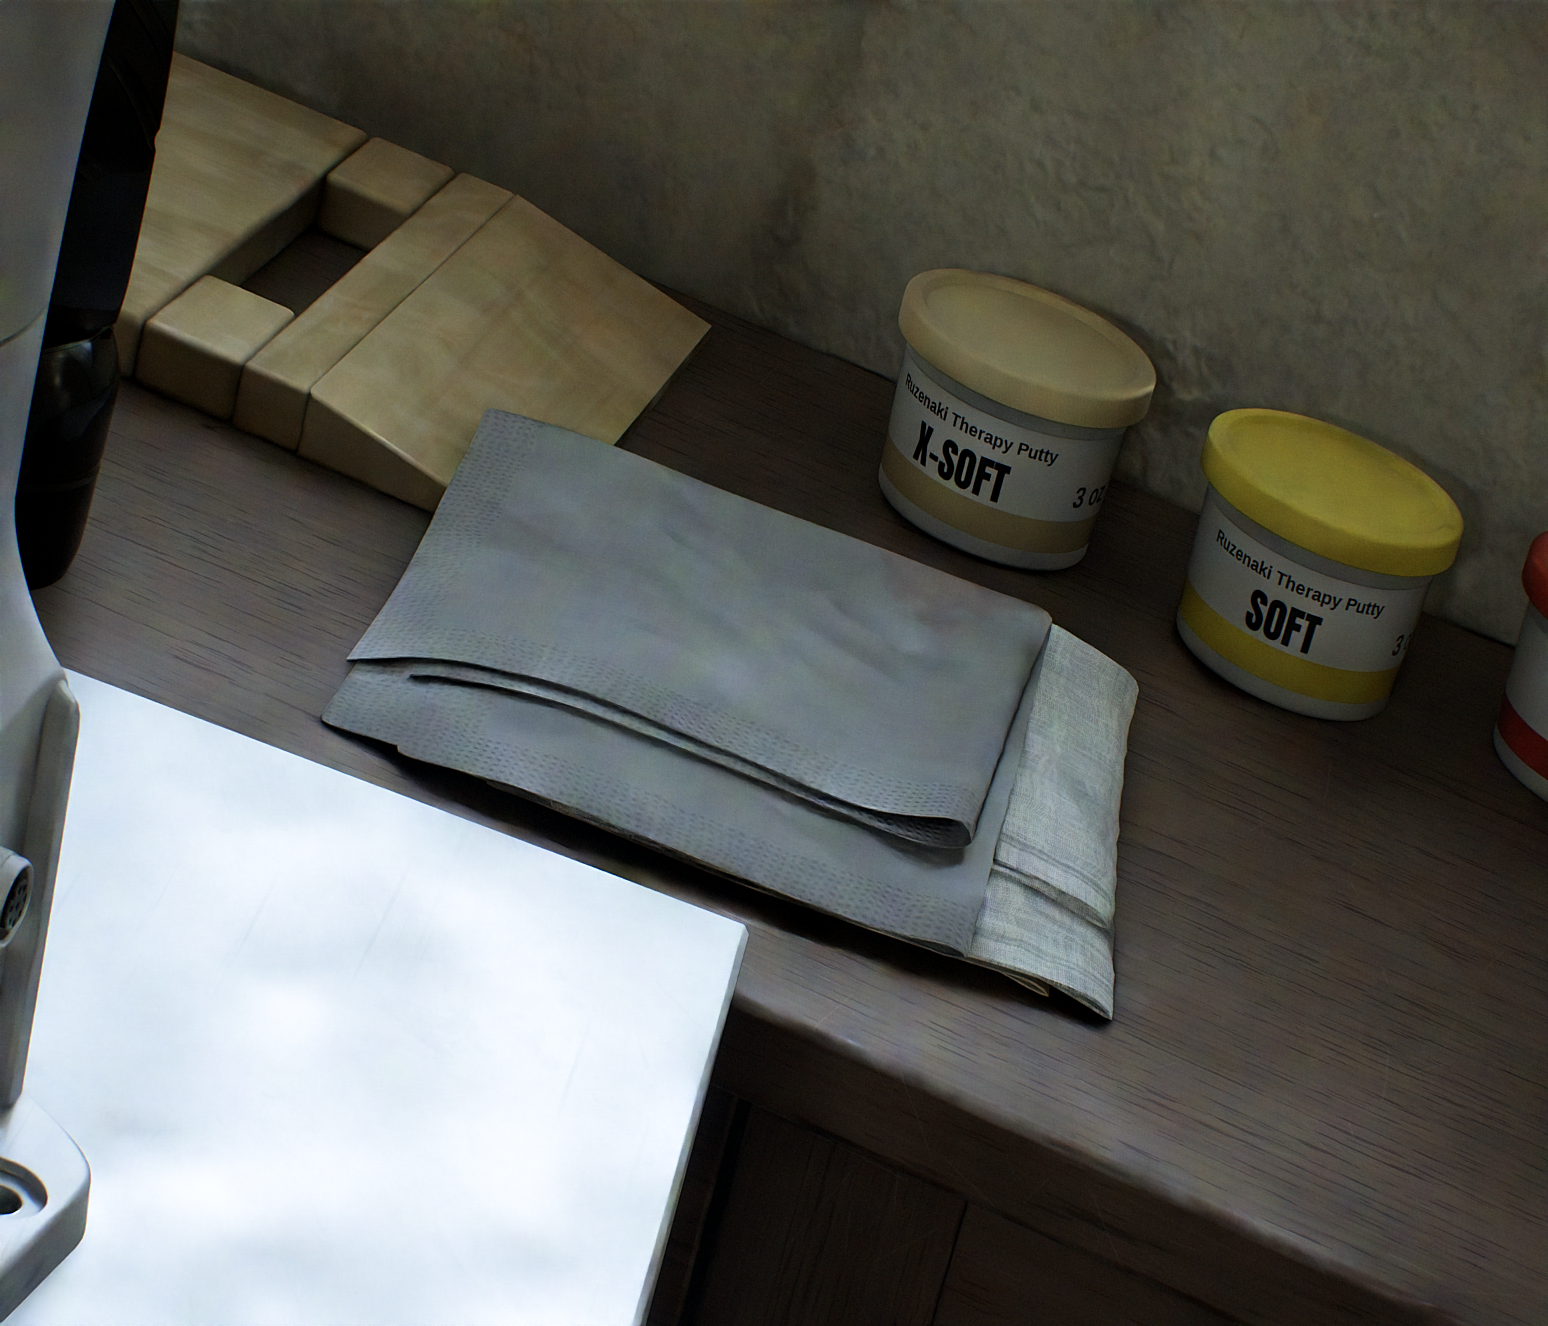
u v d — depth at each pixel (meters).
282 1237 0.801
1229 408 1.372
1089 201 1.366
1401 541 1.233
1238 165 1.351
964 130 1.370
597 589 1.131
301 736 1.050
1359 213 1.345
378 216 1.327
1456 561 1.366
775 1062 1.010
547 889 0.946
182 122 1.326
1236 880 1.146
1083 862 1.096
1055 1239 1.005
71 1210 0.771
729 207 1.397
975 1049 1.022
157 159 1.293
